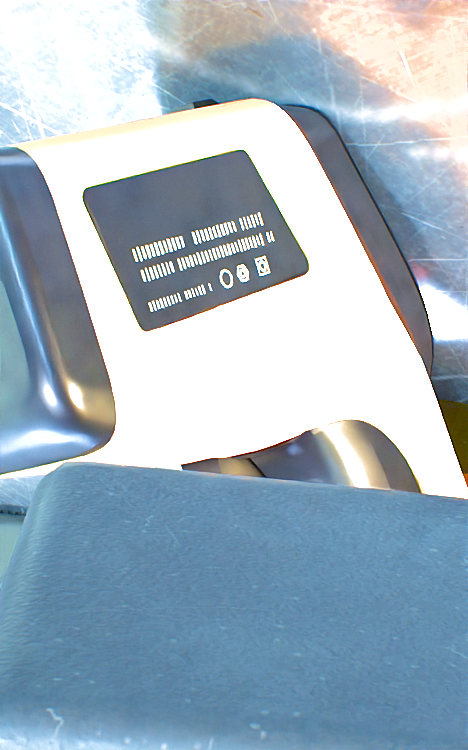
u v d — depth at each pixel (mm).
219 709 86
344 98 257
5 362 209
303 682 89
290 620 95
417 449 263
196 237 230
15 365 208
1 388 210
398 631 95
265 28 253
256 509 110
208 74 265
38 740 84
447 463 270
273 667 90
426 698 89
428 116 253
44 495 110
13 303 206
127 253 219
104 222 216
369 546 106
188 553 102
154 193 225
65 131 288
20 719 84
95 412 210
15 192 206
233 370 230
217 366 228
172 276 224
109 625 93
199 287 228
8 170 207
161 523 106
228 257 234
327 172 255
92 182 217
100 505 108
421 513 111
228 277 233
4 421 212
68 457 217
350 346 252
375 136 261
